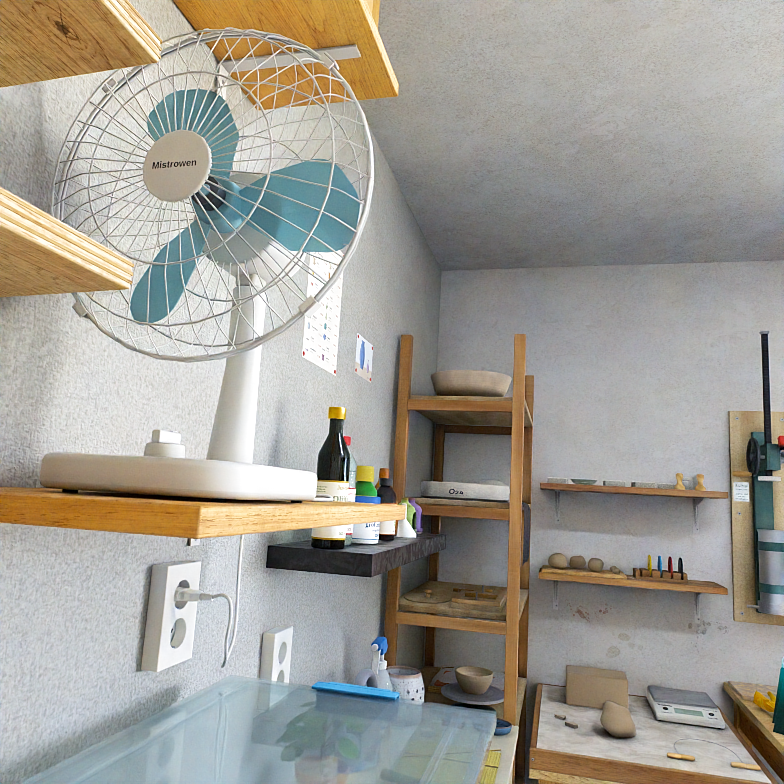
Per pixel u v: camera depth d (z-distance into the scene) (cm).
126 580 80.1
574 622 247.0
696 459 246.0
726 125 165.7
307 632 138.4
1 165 61.3
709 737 195.8
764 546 222.9
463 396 202.8
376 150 182.8
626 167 188.9
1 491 46.1
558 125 170.0
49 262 34.8
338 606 157.7
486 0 128.9
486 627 186.3
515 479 191.3
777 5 125.9
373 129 176.9
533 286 272.5
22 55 41.0
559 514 254.4
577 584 248.9
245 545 110.4
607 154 182.5
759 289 250.5
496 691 202.5
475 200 215.3
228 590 104.9
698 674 234.0
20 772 64.7
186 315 91.9
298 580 133.1
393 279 203.5
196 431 94.9
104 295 75.4
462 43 141.5
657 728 201.2
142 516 40.8
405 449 201.4
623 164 187.4
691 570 240.1
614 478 252.0
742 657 231.5
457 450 268.9
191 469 48.8
